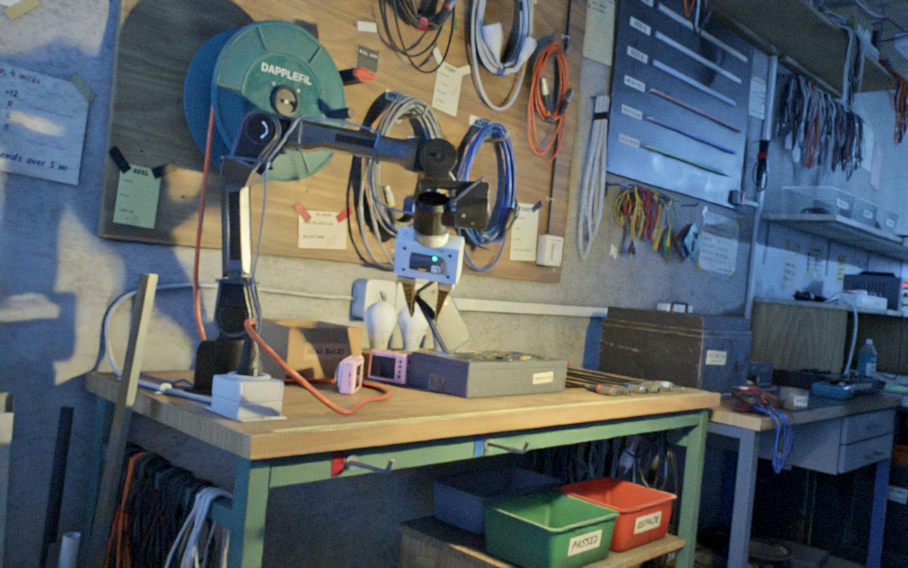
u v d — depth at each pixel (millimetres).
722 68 2841
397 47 1687
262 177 1472
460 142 1900
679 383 2053
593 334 2405
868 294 3232
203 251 1462
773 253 3306
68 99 1270
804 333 3046
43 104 1244
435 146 1231
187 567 1033
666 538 1875
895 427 4853
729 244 3019
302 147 1228
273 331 1449
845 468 2381
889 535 2967
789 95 3318
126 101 1321
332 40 1611
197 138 1374
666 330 2085
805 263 3570
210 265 1474
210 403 1149
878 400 2562
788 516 3122
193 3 1392
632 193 2438
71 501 1325
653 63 2492
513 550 1602
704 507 3042
